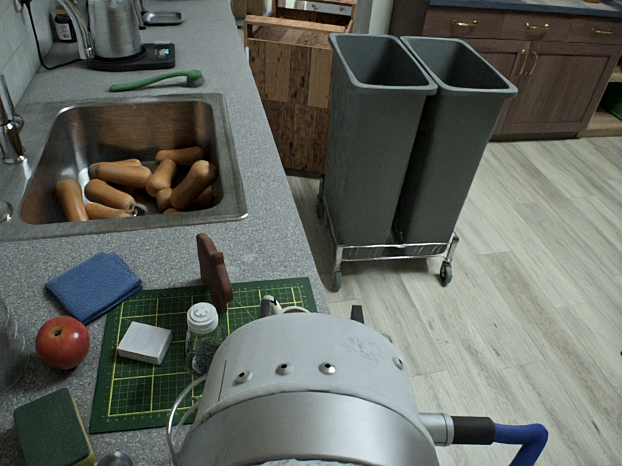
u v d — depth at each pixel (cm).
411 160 177.8
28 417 49.2
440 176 167.1
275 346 15.1
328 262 205.3
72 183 98.4
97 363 58.8
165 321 64.6
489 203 248.7
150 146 122.3
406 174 184.0
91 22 123.3
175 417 54.0
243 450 10.3
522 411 155.6
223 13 177.2
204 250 61.7
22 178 87.4
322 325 16.1
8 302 64.9
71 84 120.9
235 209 84.7
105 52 126.5
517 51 255.5
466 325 183.5
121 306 65.9
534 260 216.1
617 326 187.7
